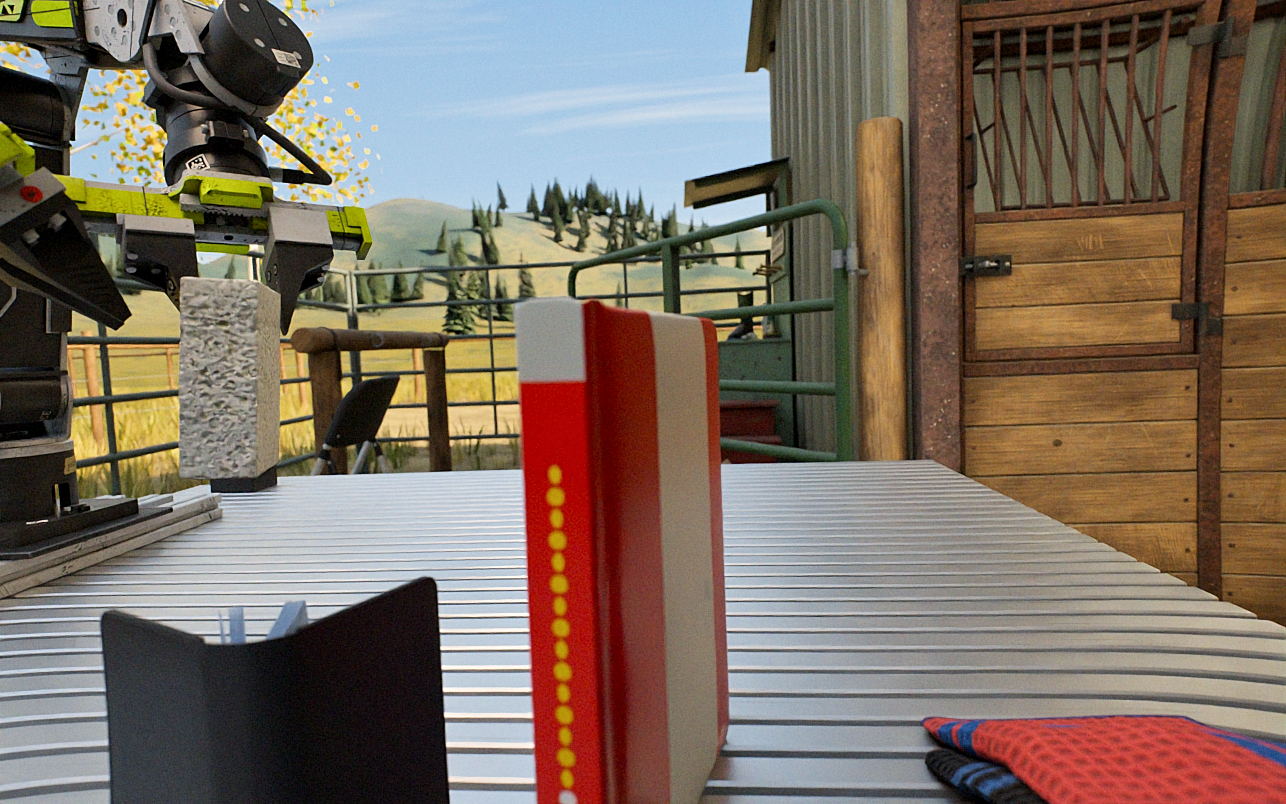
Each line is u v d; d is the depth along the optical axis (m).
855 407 3.108
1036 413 2.320
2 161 0.333
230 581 0.690
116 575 0.722
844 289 2.238
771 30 5.268
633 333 0.254
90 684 0.478
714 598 0.352
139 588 0.677
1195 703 0.411
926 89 2.162
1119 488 2.316
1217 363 2.259
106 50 0.588
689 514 0.313
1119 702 0.402
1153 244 2.258
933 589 0.589
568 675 0.231
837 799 0.327
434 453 5.183
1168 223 2.250
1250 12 2.192
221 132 0.511
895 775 0.343
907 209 2.429
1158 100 2.233
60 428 0.781
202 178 0.498
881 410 2.258
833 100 3.502
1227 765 0.262
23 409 0.738
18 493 0.736
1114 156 5.266
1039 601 0.553
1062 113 5.277
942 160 2.172
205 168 0.508
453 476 1.210
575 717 0.231
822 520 0.821
